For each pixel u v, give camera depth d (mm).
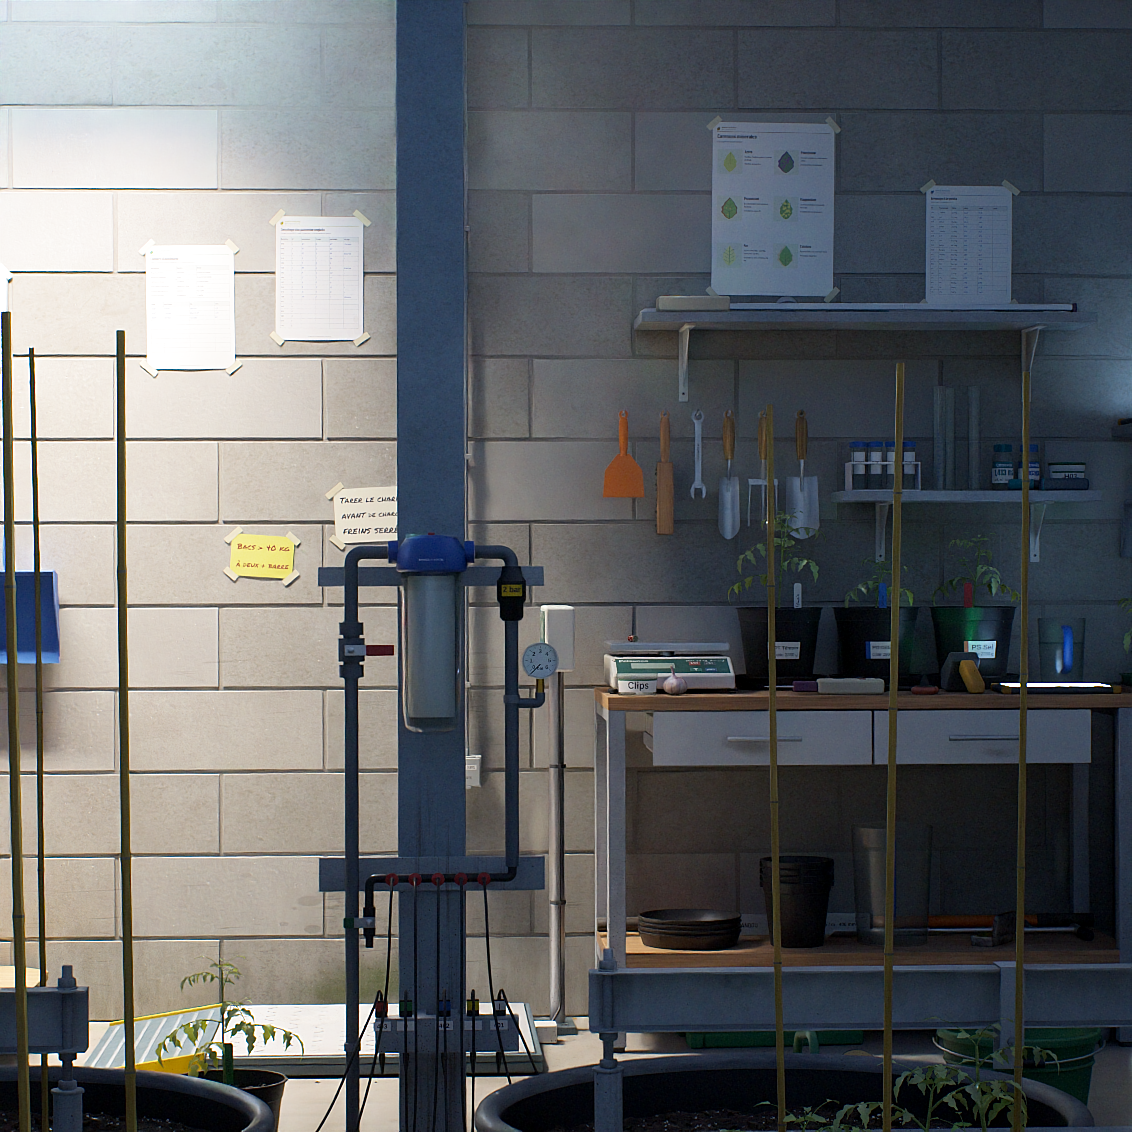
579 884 6968
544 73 6964
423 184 5101
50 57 6904
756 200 6986
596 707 6910
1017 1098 3001
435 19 5102
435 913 5103
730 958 6467
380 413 6944
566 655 6641
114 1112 4089
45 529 6904
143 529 6915
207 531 6923
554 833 6748
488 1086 6047
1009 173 7021
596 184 6970
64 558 6906
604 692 6677
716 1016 3408
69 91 6906
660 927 6548
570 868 6967
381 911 6944
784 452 6993
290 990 6933
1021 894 2998
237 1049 6222
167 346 6916
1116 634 7034
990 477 7019
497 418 6958
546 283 6964
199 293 6919
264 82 6930
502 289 6959
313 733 6936
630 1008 3403
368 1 6942
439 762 5103
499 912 6958
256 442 6929
